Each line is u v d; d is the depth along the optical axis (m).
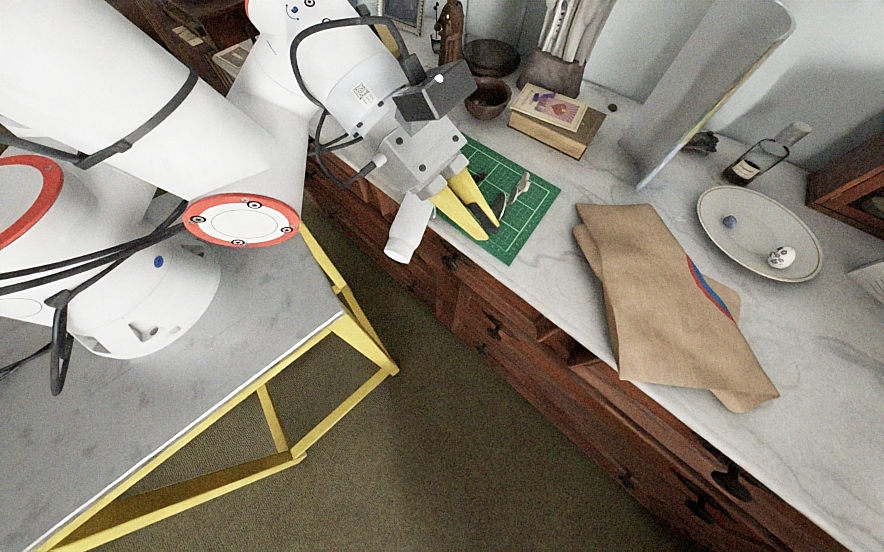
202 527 0.820
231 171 0.215
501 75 0.724
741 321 0.400
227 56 0.787
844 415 0.341
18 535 0.271
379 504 0.847
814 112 0.519
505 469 0.890
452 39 0.623
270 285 0.407
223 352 0.359
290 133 0.275
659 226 0.464
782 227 0.473
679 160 0.571
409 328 1.120
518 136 0.610
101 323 0.308
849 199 0.468
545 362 0.668
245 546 0.800
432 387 1.011
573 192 0.526
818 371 0.366
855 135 0.504
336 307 0.390
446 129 0.271
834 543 0.374
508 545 0.801
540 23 0.732
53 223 0.243
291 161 0.260
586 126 0.568
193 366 0.350
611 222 0.479
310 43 0.244
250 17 0.261
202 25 1.057
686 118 0.452
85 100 0.152
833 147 0.530
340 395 0.997
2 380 0.342
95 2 0.156
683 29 0.565
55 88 0.144
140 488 0.866
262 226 0.247
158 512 0.414
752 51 0.356
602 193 0.525
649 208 0.490
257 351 0.359
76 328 0.302
